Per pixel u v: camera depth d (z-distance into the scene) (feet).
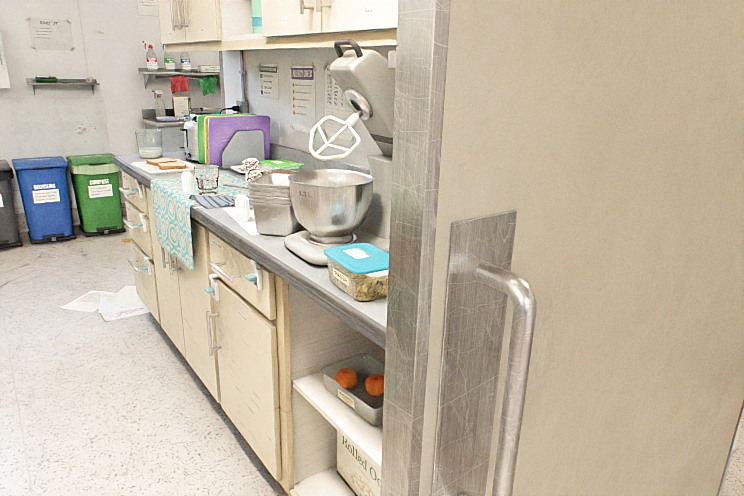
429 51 1.231
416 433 1.566
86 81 14.269
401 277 1.463
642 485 2.824
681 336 2.587
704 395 3.029
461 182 1.398
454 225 1.417
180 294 7.310
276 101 8.410
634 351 2.314
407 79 1.309
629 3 1.621
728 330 2.973
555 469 2.170
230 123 7.981
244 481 6.080
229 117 7.935
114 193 14.481
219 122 7.874
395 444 1.628
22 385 7.748
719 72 2.087
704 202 2.329
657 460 2.858
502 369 1.747
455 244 1.440
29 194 13.322
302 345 5.076
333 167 7.209
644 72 1.772
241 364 5.742
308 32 5.204
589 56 1.575
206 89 15.780
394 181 1.417
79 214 14.669
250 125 8.185
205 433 6.854
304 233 4.677
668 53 1.829
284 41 5.739
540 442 2.033
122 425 6.958
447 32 1.234
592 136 1.694
